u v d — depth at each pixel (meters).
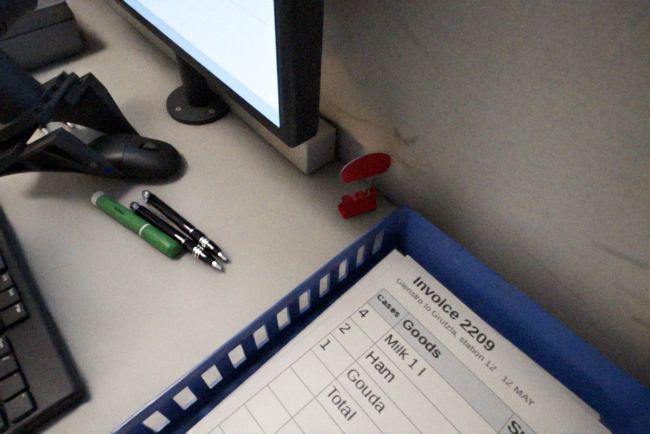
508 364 0.334
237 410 0.304
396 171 0.442
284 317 0.381
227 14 0.265
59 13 0.571
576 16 0.239
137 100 0.564
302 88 0.266
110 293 0.387
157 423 0.322
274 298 0.392
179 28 0.334
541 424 0.307
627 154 0.258
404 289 0.372
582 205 0.299
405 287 0.374
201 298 0.388
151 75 0.600
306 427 0.299
